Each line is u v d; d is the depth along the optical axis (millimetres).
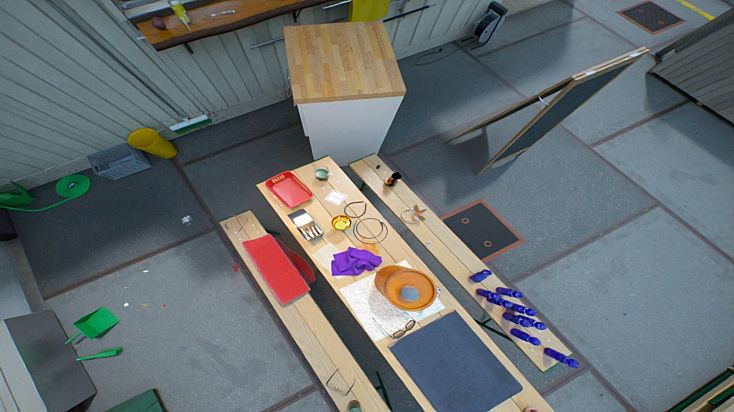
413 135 2054
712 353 1553
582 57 2348
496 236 1782
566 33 2450
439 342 883
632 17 2529
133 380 1483
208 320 1591
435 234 1313
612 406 1459
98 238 1757
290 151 1996
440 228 1324
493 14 2138
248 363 1516
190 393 1464
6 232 1709
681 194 1901
